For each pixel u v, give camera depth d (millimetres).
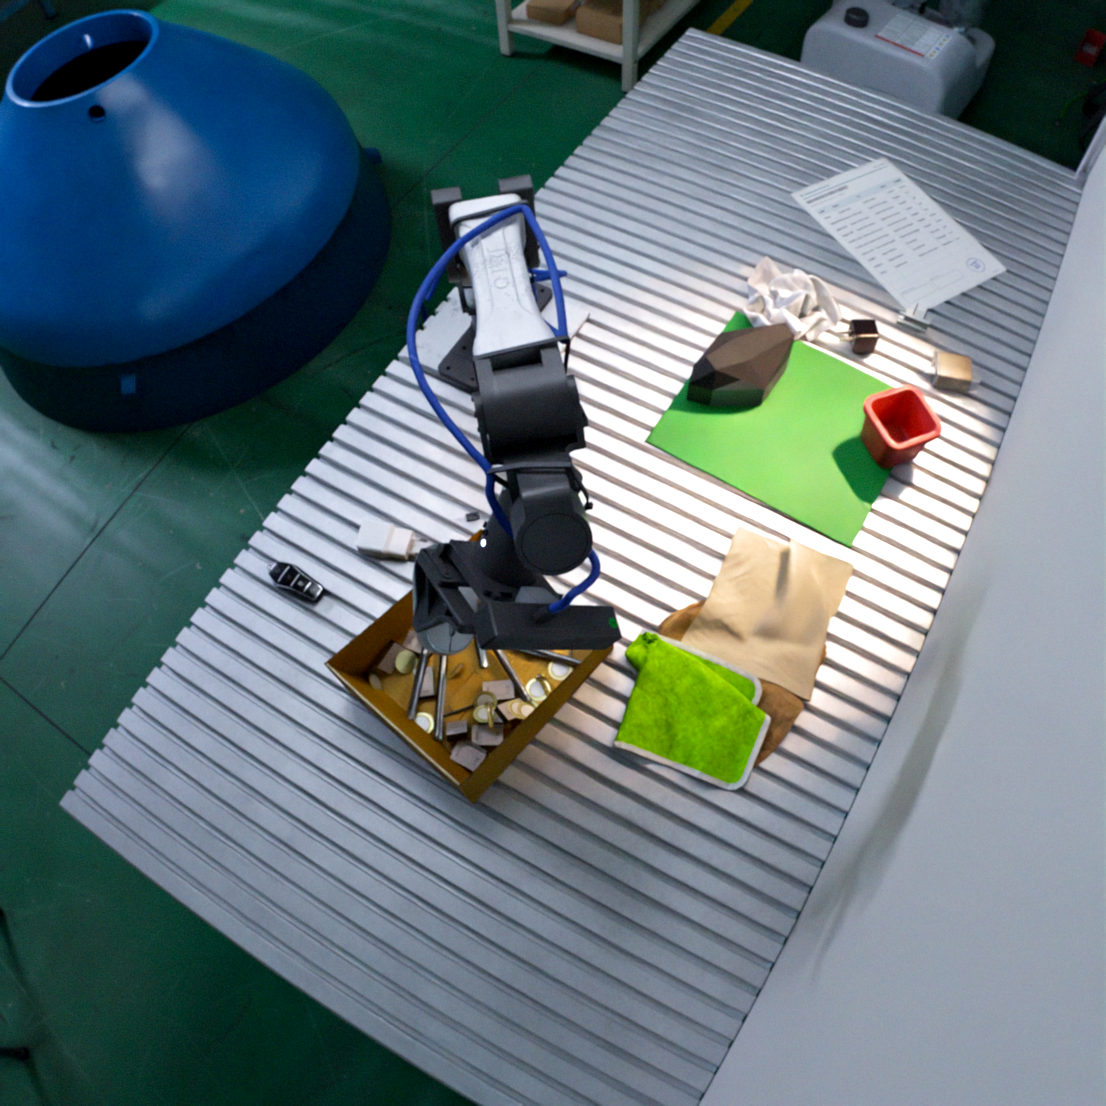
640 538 1088
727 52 1519
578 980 871
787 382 1180
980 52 2408
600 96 2577
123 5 3014
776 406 1164
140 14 1765
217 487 2005
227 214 1829
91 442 2075
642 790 956
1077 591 532
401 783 966
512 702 980
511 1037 847
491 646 668
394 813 952
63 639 1849
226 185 1817
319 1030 1501
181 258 1807
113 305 1803
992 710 598
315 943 891
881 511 1096
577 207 1338
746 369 1121
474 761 943
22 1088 1435
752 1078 678
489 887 915
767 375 1131
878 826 764
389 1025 854
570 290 1263
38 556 1941
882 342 1211
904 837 656
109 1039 1485
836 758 964
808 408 1161
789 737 976
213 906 908
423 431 1164
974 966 391
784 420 1154
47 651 1837
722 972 881
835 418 1154
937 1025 392
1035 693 521
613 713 995
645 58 2665
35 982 1528
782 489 1109
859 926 641
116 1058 1469
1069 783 398
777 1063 634
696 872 916
